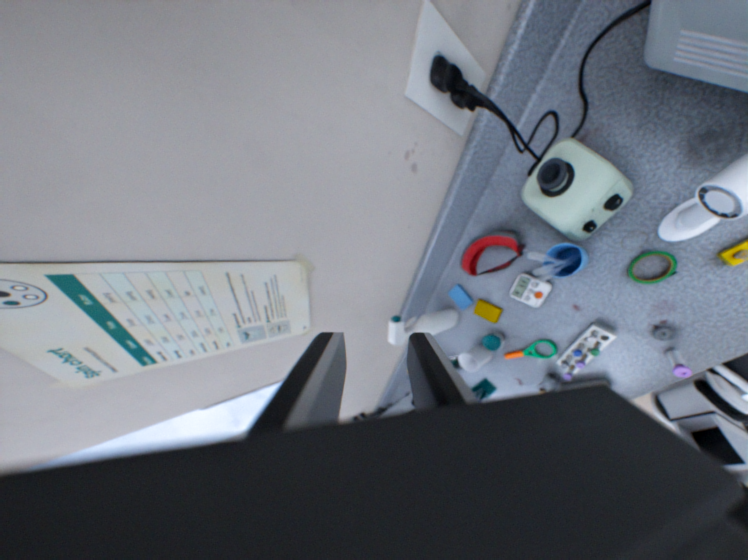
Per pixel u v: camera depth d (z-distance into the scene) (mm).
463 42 278
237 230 272
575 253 438
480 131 371
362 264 446
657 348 424
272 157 244
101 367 286
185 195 223
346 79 236
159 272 252
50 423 298
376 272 490
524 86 359
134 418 373
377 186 345
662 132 320
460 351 745
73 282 217
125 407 349
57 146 164
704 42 231
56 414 294
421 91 285
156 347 311
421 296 670
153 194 210
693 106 296
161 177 205
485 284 588
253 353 436
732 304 346
